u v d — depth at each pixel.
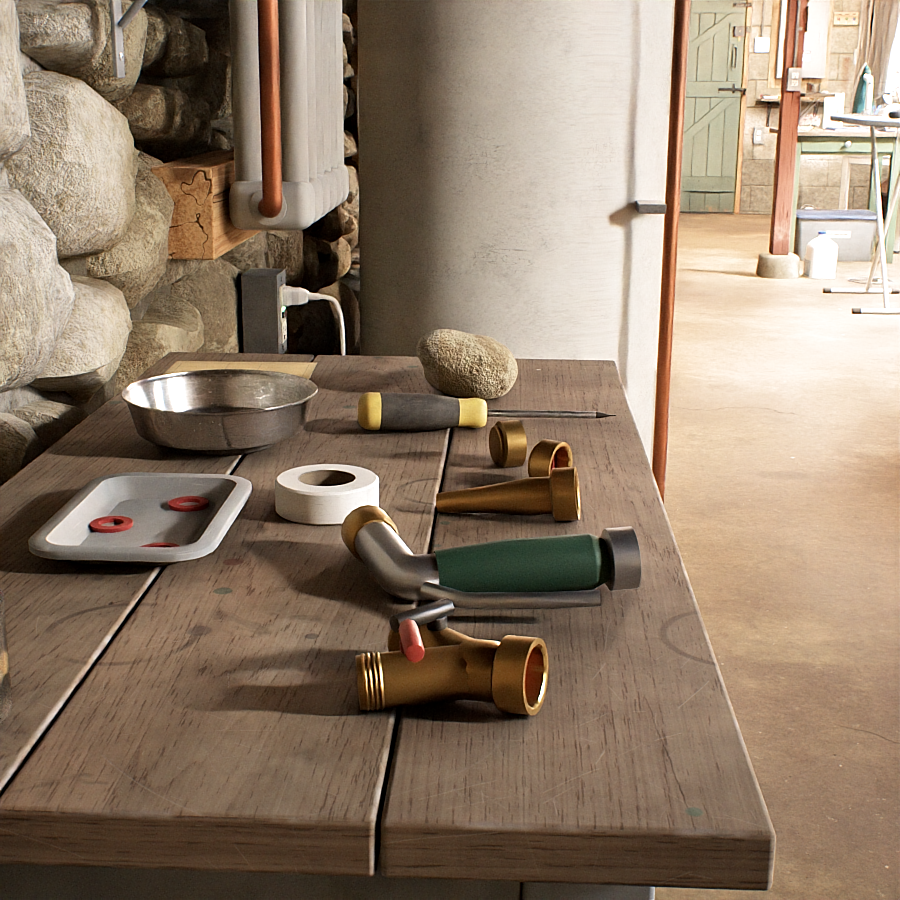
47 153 1.178
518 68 1.968
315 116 1.576
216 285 1.782
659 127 2.113
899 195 8.410
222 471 0.985
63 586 0.763
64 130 1.187
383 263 2.149
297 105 1.499
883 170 10.734
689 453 3.961
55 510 0.895
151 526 0.852
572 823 0.525
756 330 5.894
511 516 0.890
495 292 2.055
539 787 0.552
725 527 3.313
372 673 0.606
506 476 0.979
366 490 0.875
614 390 1.250
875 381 4.922
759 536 3.250
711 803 0.541
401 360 1.373
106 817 0.532
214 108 1.770
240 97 1.498
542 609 0.736
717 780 0.559
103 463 1.003
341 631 0.704
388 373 1.312
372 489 0.881
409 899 0.586
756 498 3.543
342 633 0.702
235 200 1.518
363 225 2.208
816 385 4.850
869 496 3.568
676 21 1.966
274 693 0.633
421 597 0.736
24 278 1.041
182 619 0.718
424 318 2.107
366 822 0.527
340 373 1.311
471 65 1.977
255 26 1.483
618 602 0.746
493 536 0.851
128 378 1.516
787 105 7.237
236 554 0.816
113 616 0.721
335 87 1.751
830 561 3.086
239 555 0.814
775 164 7.458
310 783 0.553
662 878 0.526
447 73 1.994
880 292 6.909
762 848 0.521
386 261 2.142
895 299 6.752
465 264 2.054
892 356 5.367
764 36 10.519
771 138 10.715
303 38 1.488
